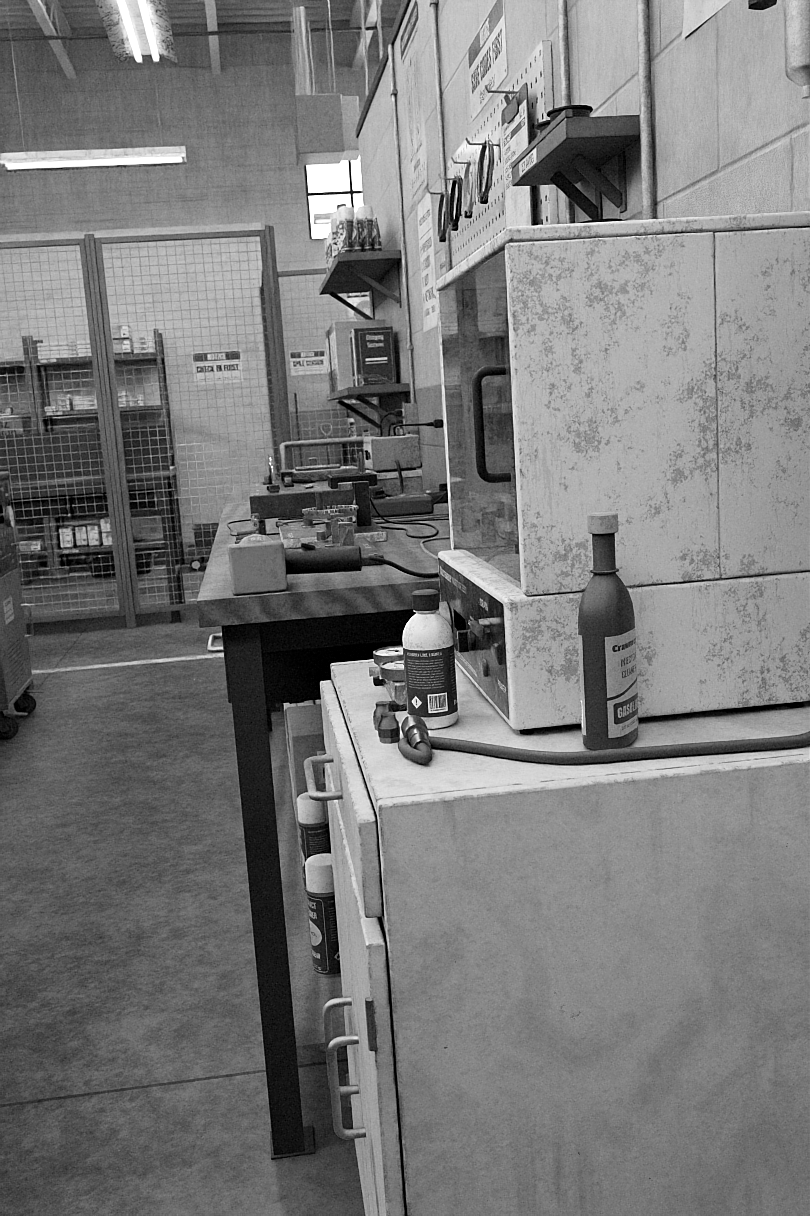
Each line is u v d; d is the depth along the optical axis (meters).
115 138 12.253
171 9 11.614
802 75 1.125
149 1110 1.967
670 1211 1.133
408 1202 1.096
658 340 1.155
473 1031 1.076
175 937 2.623
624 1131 1.112
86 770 3.965
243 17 12.064
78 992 2.398
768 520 1.200
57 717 4.735
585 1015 1.087
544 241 1.126
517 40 2.446
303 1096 1.977
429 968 1.060
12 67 12.021
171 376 9.431
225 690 5.009
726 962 1.097
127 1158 1.843
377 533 2.215
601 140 1.759
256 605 1.646
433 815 1.037
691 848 1.074
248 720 1.701
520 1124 1.097
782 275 1.160
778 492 1.196
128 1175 1.801
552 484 1.165
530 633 1.187
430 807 1.035
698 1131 1.122
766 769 1.070
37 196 12.250
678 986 1.095
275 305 6.542
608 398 1.158
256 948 1.760
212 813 3.440
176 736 4.320
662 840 1.069
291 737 2.377
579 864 1.062
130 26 4.843
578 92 2.061
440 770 1.117
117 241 6.392
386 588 1.666
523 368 1.143
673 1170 1.126
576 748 1.158
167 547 6.753
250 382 9.516
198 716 4.594
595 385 1.154
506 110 2.399
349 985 1.458
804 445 1.191
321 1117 1.914
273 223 12.589
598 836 1.060
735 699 1.227
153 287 9.302
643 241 1.137
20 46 11.999
